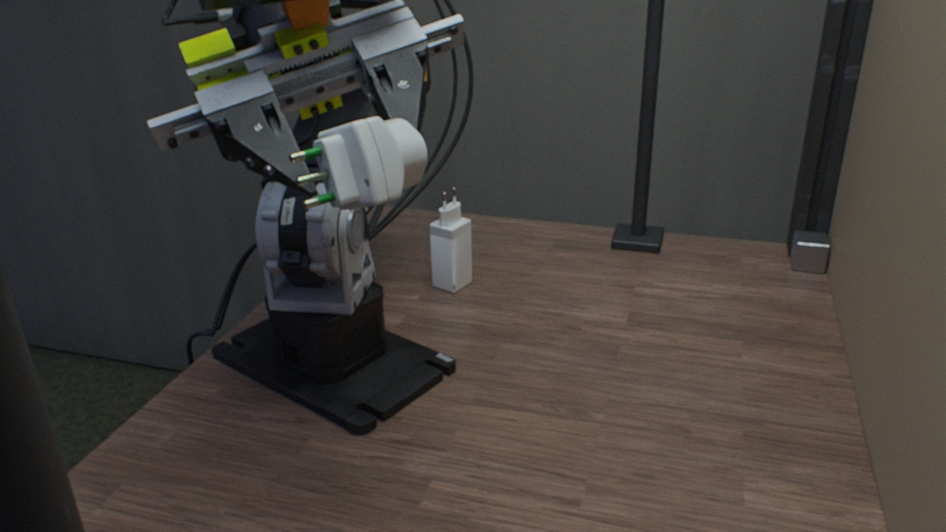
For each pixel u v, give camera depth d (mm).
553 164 1563
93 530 557
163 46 1714
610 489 585
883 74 720
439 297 867
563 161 1554
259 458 625
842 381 706
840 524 548
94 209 1975
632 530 547
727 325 800
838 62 848
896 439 545
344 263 656
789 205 1460
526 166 1582
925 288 518
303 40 466
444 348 770
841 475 594
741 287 875
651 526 550
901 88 646
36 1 1763
